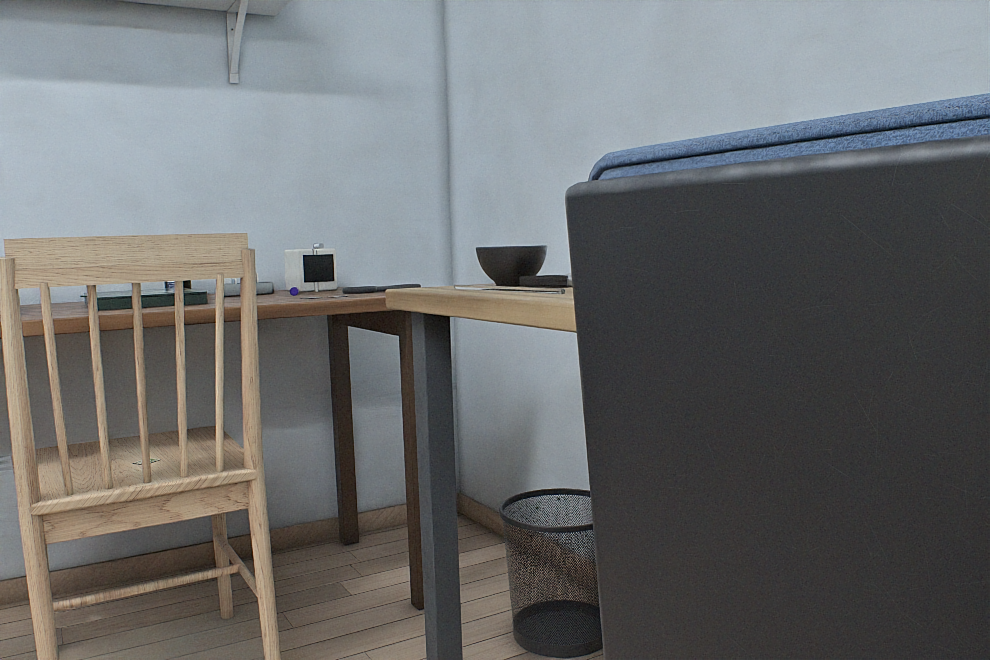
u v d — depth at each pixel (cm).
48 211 192.5
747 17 142.9
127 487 134.3
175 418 211.8
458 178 242.2
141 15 199.4
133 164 201.6
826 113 130.6
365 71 230.9
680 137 160.3
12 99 186.4
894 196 30.6
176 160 206.8
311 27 221.9
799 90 134.8
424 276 245.8
